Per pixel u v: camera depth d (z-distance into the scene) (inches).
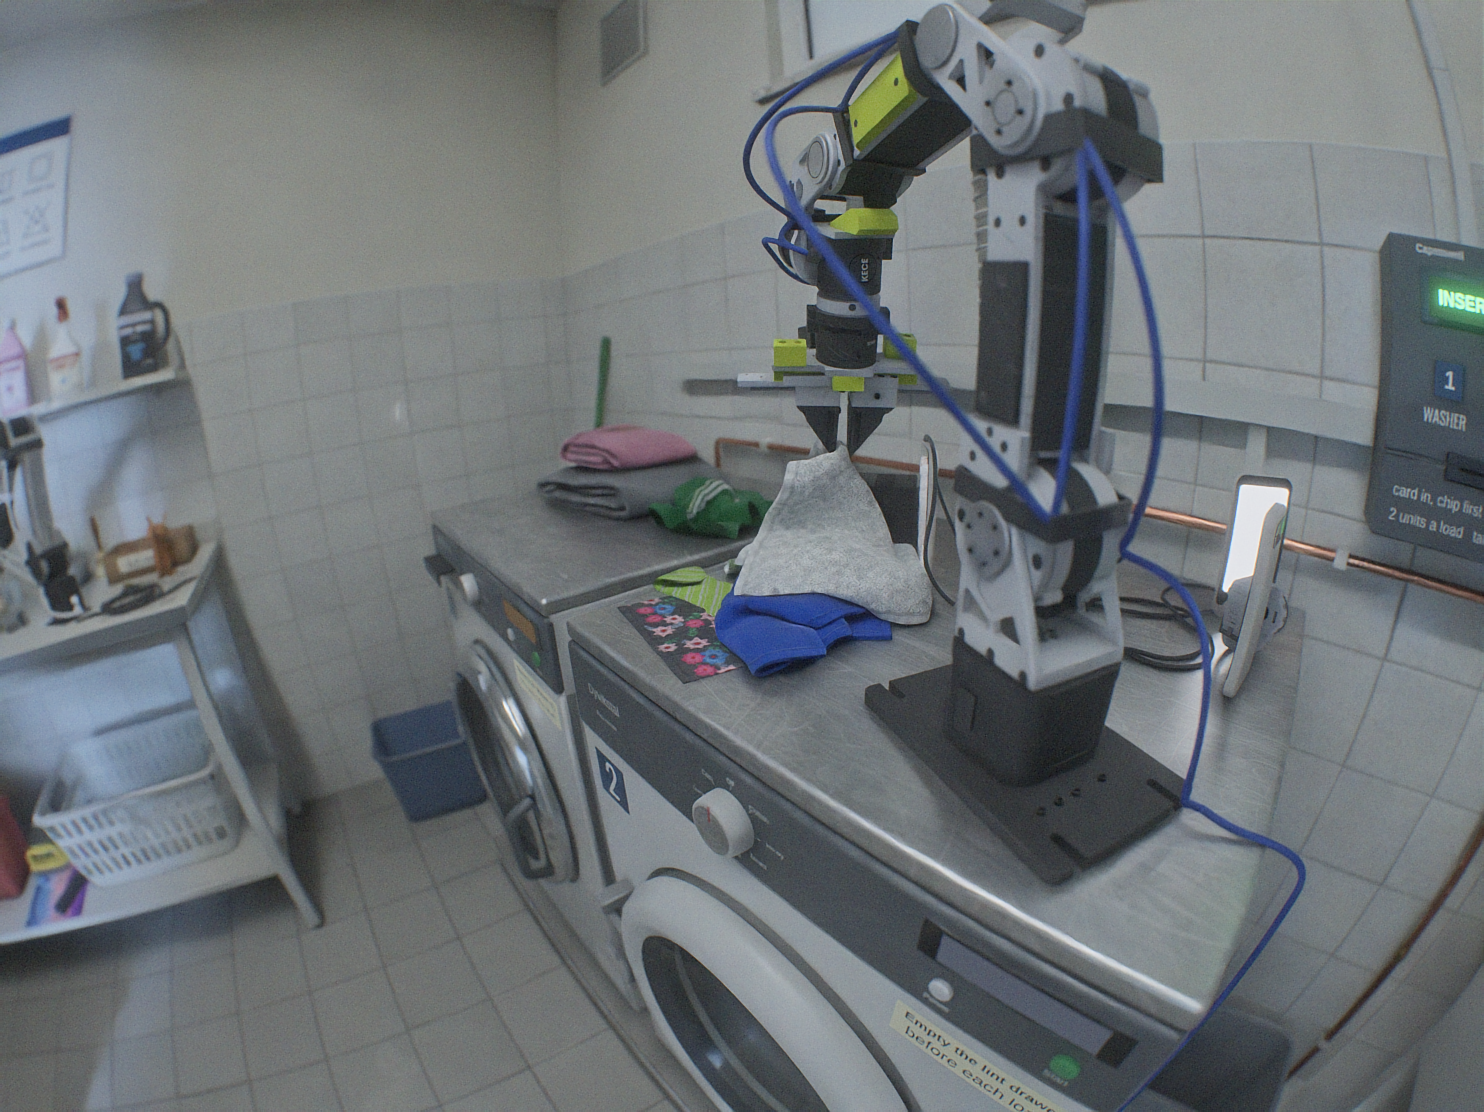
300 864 53.29
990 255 11.20
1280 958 20.68
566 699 27.71
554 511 41.06
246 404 52.30
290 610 59.63
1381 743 16.90
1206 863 9.22
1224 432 22.41
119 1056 23.49
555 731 29.63
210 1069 26.90
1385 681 16.80
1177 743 13.17
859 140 14.72
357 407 60.34
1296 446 19.54
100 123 31.94
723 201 46.26
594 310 66.73
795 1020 14.55
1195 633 18.61
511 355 70.16
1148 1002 7.09
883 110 13.21
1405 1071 8.41
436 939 46.55
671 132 48.98
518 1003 40.76
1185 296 22.22
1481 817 11.29
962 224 30.80
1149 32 18.27
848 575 21.88
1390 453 13.68
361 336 58.64
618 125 55.15
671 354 56.70
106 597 36.12
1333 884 18.52
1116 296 25.11
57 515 39.94
